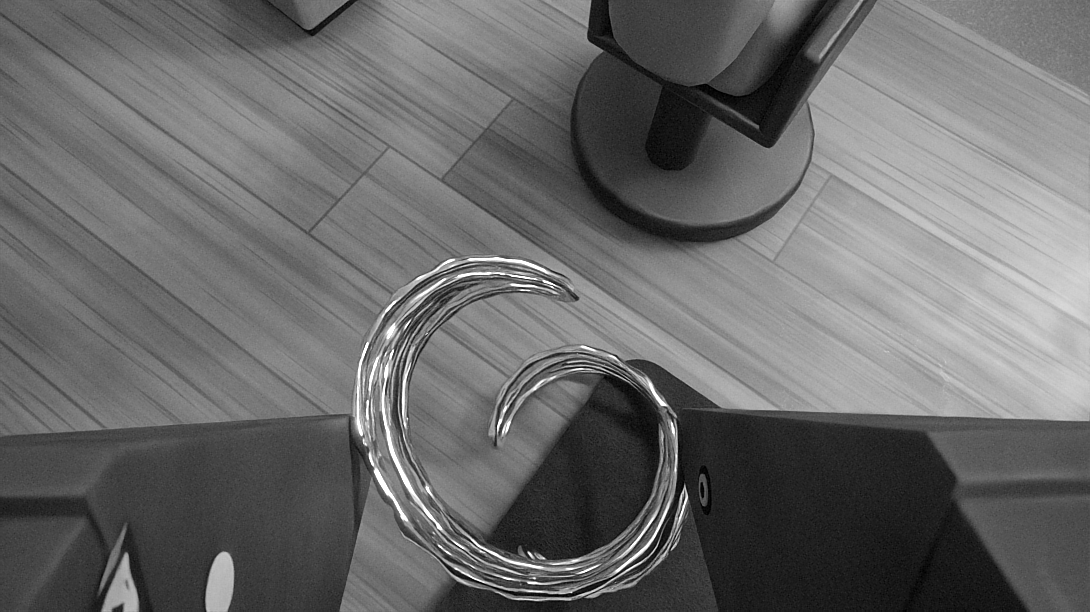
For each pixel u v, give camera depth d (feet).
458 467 0.720
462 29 0.901
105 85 0.858
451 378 0.751
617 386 0.738
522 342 0.766
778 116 0.596
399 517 0.407
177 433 0.235
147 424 0.726
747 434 0.332
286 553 0.303
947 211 0.834
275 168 0.827
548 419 0.739
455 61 0.884
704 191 0.789
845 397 0.756
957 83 0.896
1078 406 0.760
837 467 0.236
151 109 0.849
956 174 0.852
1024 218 0.834
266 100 0.858
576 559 0.510
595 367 0.707
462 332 0.768
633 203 0.782
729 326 0.779
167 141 0.835
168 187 0.815
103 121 0.841
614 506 0.698
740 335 0.776
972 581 0.167
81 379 0.739
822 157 0.854
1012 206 0.839
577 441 0.718
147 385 0.739
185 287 0.776
